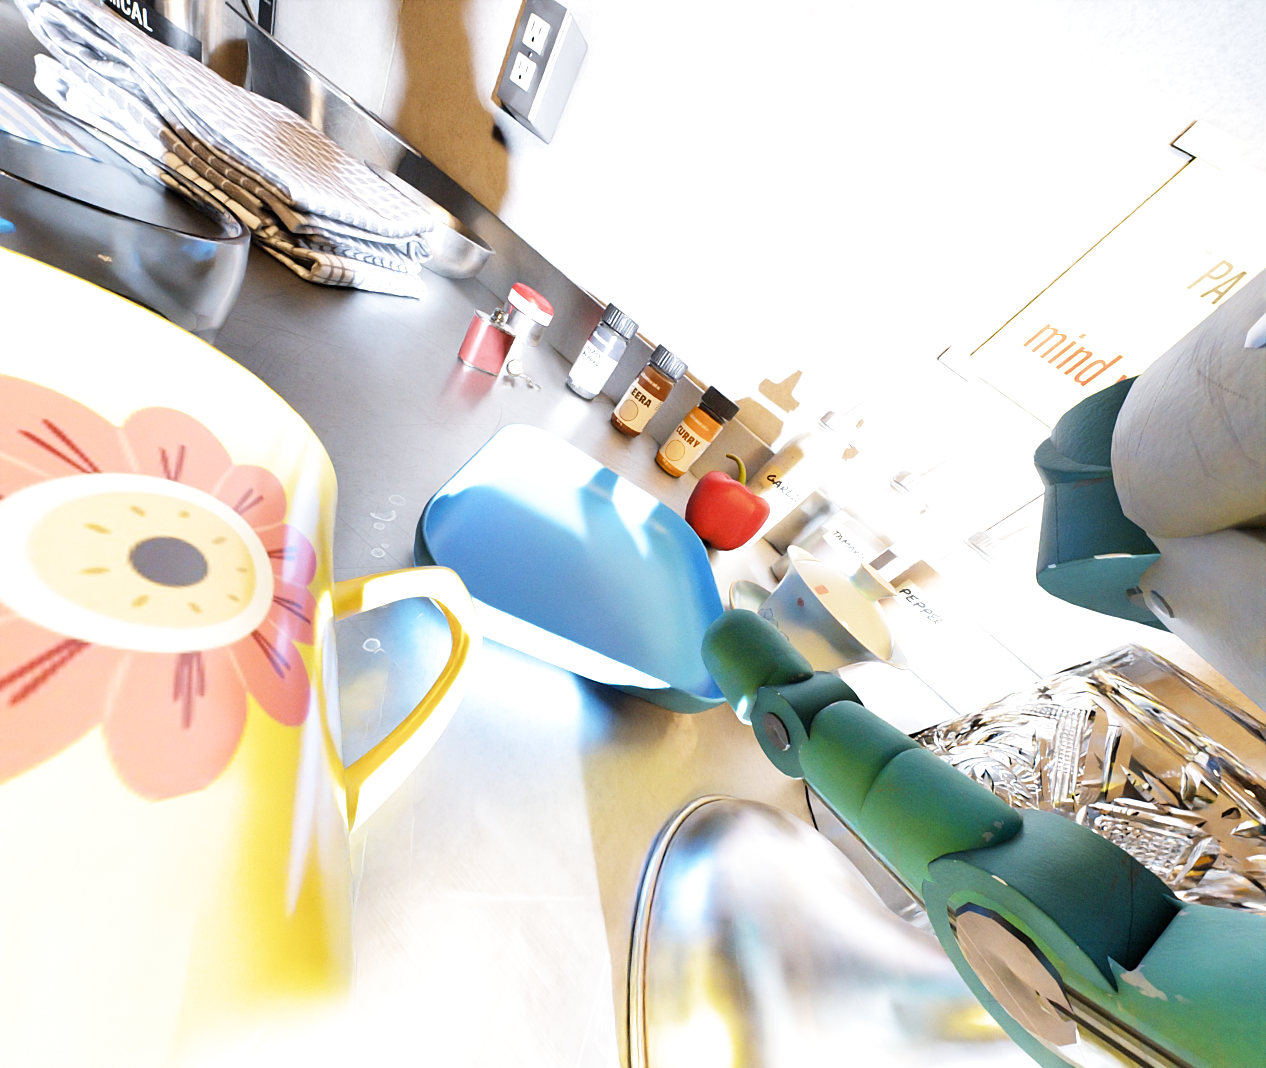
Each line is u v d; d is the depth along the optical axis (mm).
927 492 330
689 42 425
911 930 91
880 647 206
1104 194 324
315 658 52
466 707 118
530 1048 77
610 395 556
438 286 446
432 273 473
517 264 571
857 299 415
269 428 64
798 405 466
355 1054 65
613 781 130
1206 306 313
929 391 408
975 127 347
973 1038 73
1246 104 284
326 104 439
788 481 374
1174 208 308
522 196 559
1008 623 427
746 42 403
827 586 219
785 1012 80
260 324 195
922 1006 78
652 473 419
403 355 265
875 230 395
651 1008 88
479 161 576
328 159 288
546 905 95
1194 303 315
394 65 600
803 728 64
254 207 229
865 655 203
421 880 85
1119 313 334
